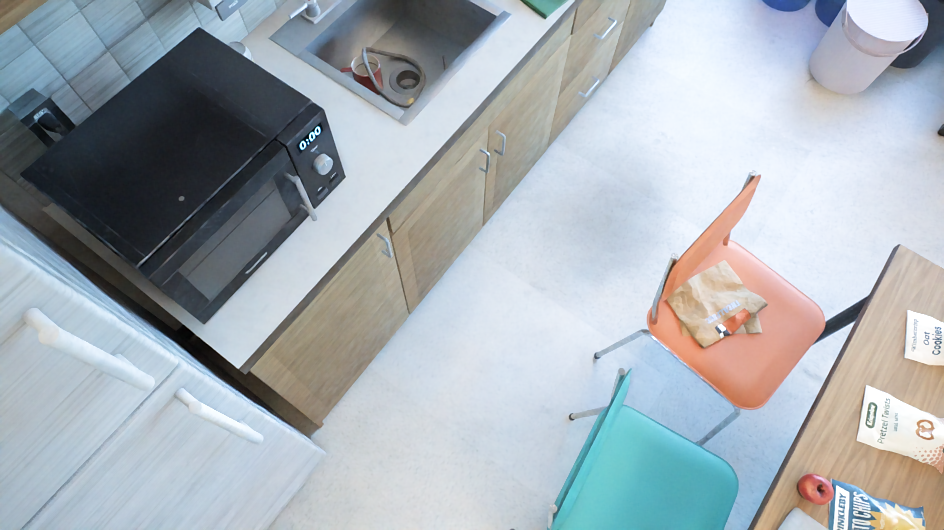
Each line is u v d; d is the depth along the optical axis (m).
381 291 1.806
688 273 1.675
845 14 2.494
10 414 0.745
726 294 1.861
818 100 2.730
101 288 1.162
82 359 0.705
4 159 1.289
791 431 2.161
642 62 2.801
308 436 2.131
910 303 1.558
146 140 1.196
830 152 2.622
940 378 1.483
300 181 1.230
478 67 1.620
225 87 1.249
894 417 1.428
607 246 2.433
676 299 1.843
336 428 2.144
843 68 2.630
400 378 2.216
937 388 1.473
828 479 1.388
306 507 2.042
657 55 2.818
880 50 2.488
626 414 1.718
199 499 1.375
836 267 2.411
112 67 1.375
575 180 2.550
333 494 2.059
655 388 2.214
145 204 1.141
